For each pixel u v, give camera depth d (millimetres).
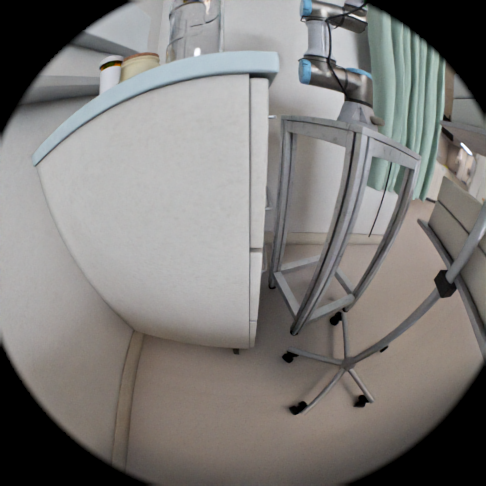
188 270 298
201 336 507
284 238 708
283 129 464
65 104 137
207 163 187
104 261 302
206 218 233
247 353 639
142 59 147
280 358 615
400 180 691
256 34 370
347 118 323
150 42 287
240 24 315
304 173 895
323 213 1045
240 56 97
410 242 1192
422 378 290
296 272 1000
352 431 239
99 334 368
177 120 152
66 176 170
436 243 212
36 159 114
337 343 637
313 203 1006
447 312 523
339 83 253
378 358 514
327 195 967
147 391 427
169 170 190
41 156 116
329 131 290
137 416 298
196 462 169
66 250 287
